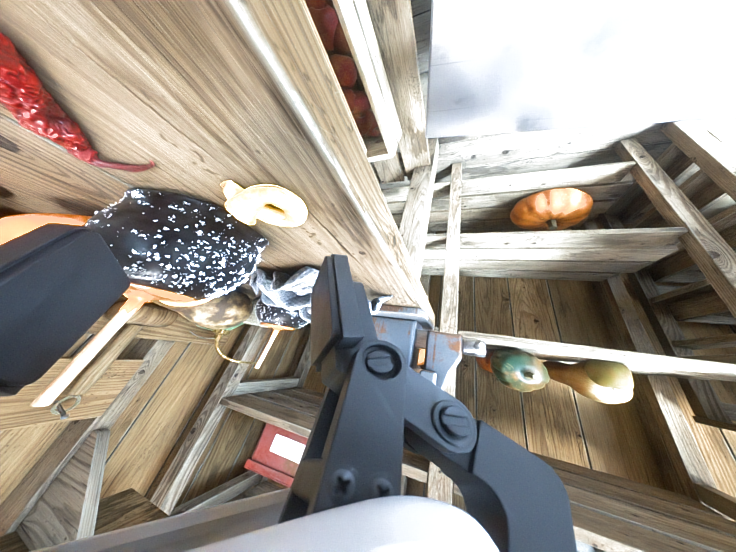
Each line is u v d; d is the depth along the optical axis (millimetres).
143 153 104
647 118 186
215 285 140
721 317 627
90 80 74
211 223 132
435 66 177
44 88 80
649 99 174
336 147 91
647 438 594
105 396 406
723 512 426
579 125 199
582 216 749
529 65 167
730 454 543
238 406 551
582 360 530
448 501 354
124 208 118
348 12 346
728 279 425
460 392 775
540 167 874
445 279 600
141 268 112
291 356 971
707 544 320
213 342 583
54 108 82
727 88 161
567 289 880
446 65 175
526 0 139
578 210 730
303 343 1008
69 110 88
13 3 58
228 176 110
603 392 470
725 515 446
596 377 450
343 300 59
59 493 347
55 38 64
